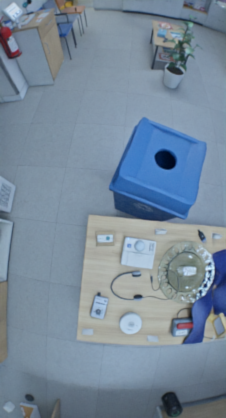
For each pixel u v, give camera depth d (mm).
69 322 1500
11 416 1167
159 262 813
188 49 1372
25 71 1794
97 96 2010
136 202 1155
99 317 740
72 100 1998
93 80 2078
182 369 1377
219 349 1411
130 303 774
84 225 1688
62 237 1664
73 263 1617
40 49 1485
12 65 1572
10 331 1456
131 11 2627
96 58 2196
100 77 2091
